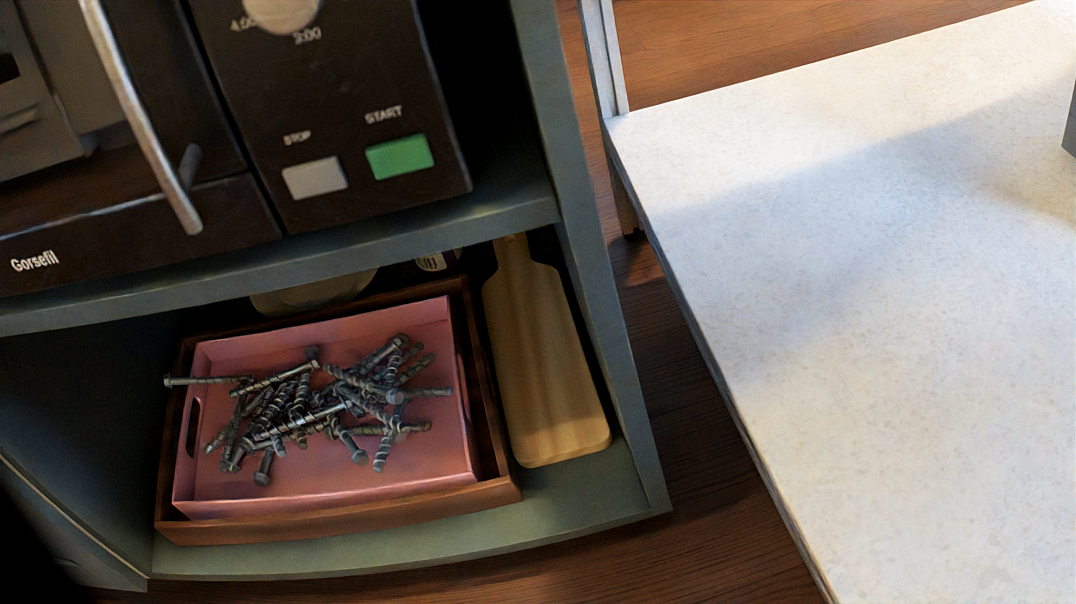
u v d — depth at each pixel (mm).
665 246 722
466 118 460
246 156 318
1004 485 425
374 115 328
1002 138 799
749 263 686
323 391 668
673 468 715
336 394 640
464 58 535
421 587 578
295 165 325
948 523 409
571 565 609
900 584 374
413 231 364
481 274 859
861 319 603
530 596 575
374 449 616
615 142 893
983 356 539
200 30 280
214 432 616
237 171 316
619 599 570
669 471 712
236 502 506
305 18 275
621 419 500
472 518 556
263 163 319
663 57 1548
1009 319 568
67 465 399
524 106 465
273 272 347
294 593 548
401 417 637
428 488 556
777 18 1649
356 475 585
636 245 1054
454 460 607
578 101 1430
